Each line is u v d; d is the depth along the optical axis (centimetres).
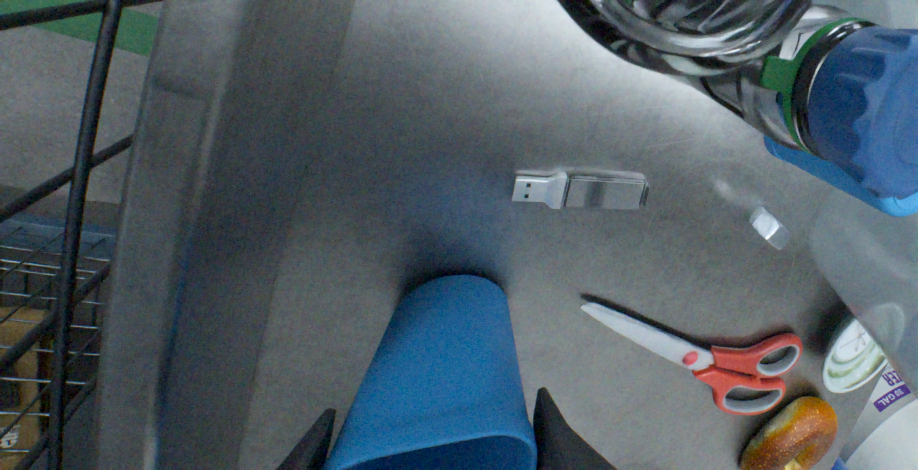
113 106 65.6
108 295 8.4
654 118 23.6
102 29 9.5
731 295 30.6
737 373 32.5
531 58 19.7
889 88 11.5
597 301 25.2
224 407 14.3
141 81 66.9
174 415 10.2
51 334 56.5
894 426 106.6
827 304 36.6
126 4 10.2
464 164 19.5
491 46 18.7
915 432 104.8
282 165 13.7
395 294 19.5
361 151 17.3
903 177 13.0
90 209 66.9
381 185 18.0
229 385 14.3
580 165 22.3
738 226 29.0
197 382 11.3
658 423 30.8
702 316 29.8
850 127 11.7
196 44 8.2
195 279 9.7
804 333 36.3
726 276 29.8
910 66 11.8
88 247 60.3
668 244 26.5
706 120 25.3
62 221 58.6
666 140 24.4
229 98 9.0
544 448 14.8
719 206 27.7
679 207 26.1
